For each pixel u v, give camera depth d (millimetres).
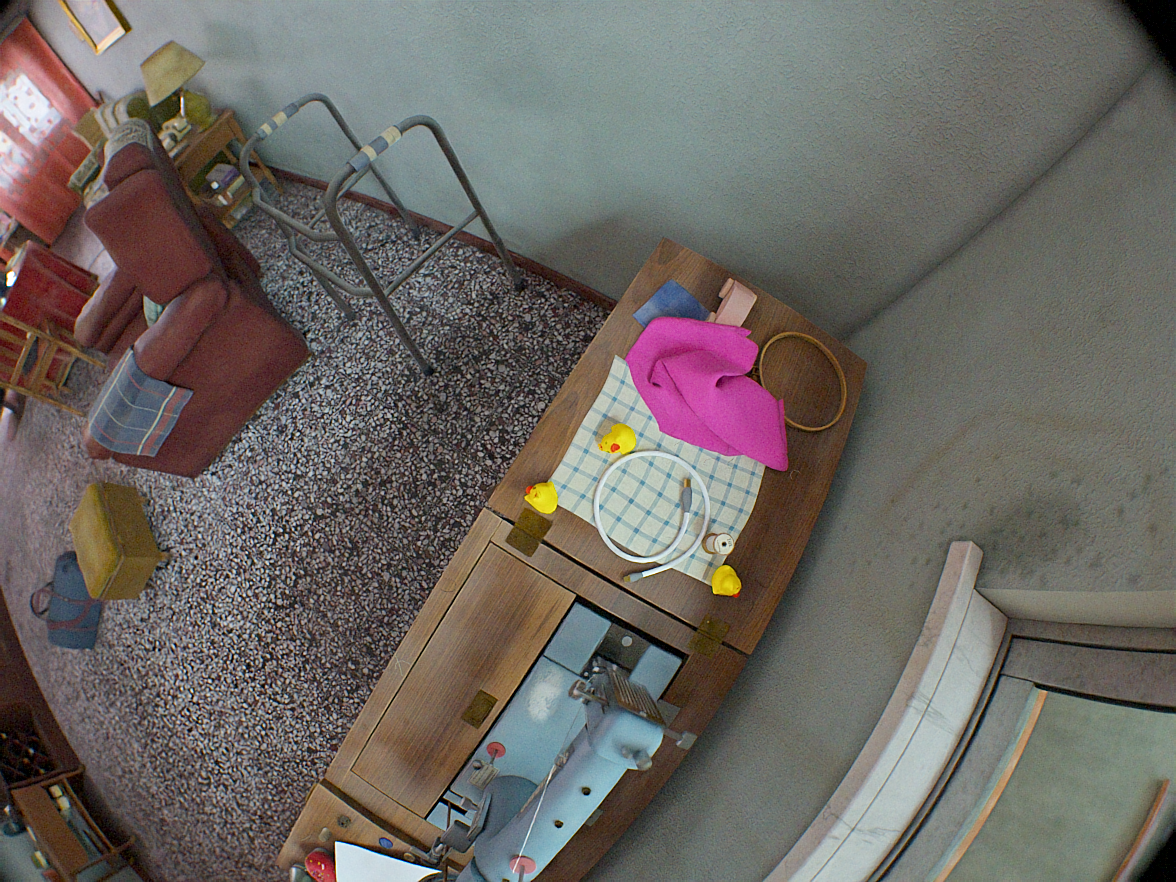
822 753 317
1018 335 299
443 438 1355
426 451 1345
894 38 263
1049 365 240
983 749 192
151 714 1056
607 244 1131
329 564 1257
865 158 474
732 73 478
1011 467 267
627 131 717
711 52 458
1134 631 93
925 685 239
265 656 1171
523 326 1445
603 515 552
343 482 1320
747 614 521
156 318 868
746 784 386
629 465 567
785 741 384
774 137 552
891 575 391
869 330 766
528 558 539
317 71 829
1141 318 111
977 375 366
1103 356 163
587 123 744
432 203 1374
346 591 1238
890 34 261
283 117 672
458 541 1282
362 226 1569
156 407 872
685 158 711
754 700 503
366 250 1536
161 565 1227
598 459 568
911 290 623
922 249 540
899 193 484
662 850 408
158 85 662
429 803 453
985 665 237
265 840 959
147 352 778
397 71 768
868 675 334
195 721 1077
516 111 791
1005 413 298
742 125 567
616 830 445
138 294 993
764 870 252
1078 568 148
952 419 395
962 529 308
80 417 1382
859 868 195
